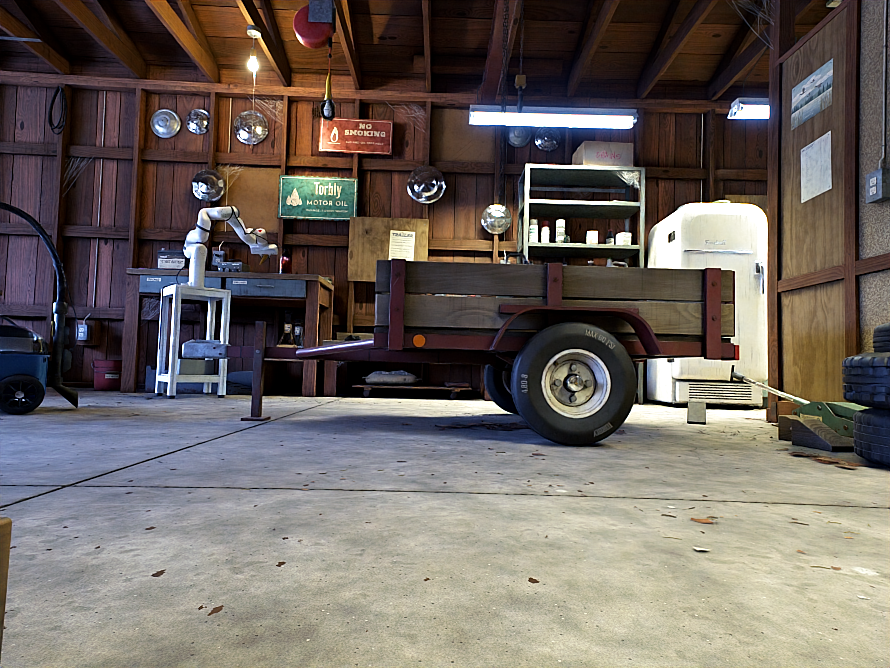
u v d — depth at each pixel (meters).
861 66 2.559
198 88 4.825
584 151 4.461
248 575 0.655
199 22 4.516
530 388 1.816
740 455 1.759
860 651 0.528
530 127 4.942
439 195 4.786
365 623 0.541
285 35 4.593
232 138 4.896
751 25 4.304
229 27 4.546
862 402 1.660
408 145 4.918
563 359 1.859
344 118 4.827
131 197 4.762
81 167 4.864
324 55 4.755
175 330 3.602
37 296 4.792
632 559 0.748
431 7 4.335
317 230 4.861
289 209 4.773
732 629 0.557
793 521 0.981
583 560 0.737
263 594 0.603
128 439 1.734
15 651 0.486
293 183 4.787
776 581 0.692
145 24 4.553
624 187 4.925
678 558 0.760
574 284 1.981
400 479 1.219
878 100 2.451
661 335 2.099
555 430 1.810
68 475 1.194
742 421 3.071
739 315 4.051
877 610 0.622
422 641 0.509
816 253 2.793
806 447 2.026
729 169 4.898
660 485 1.244
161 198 4.858
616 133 4.952
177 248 4.835
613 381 1.827
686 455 1.716
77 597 0.592
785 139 3.080
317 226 4.863
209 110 4.910
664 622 0.565
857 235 2.522
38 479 1.152
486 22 4.440
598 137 4.948
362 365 4.799
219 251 4.700
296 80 4.914
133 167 4.777
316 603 0.583
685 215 4.094
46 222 4.830
